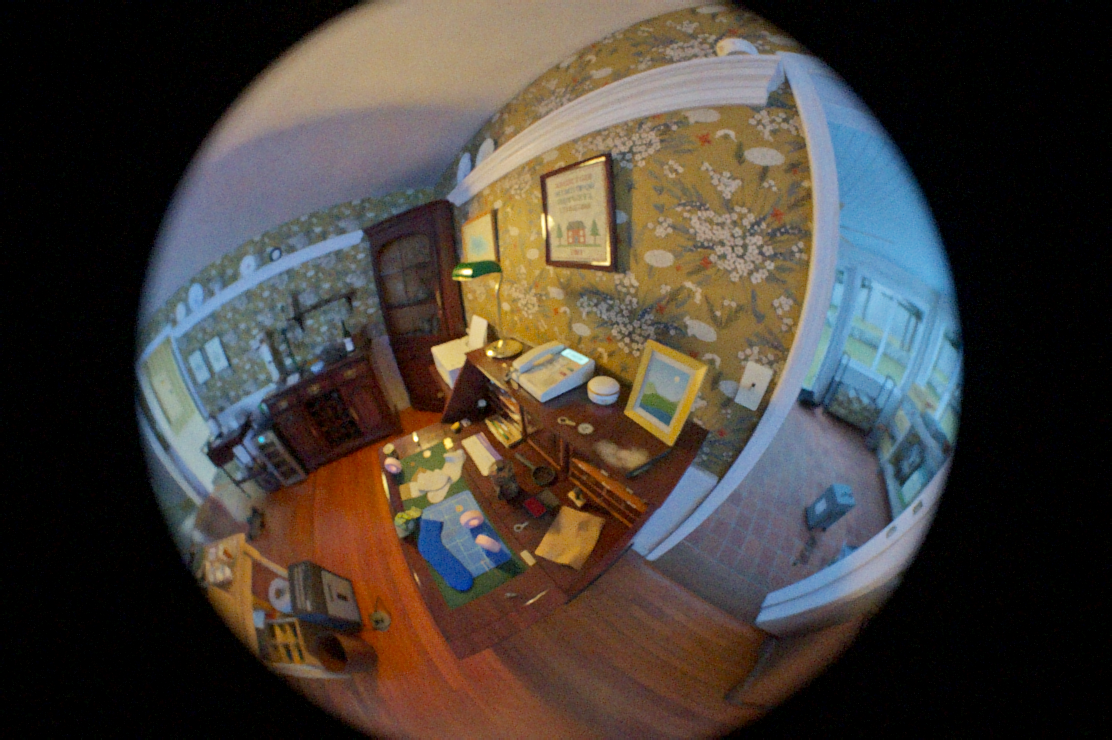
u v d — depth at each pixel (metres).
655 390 0.515
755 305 0.343
